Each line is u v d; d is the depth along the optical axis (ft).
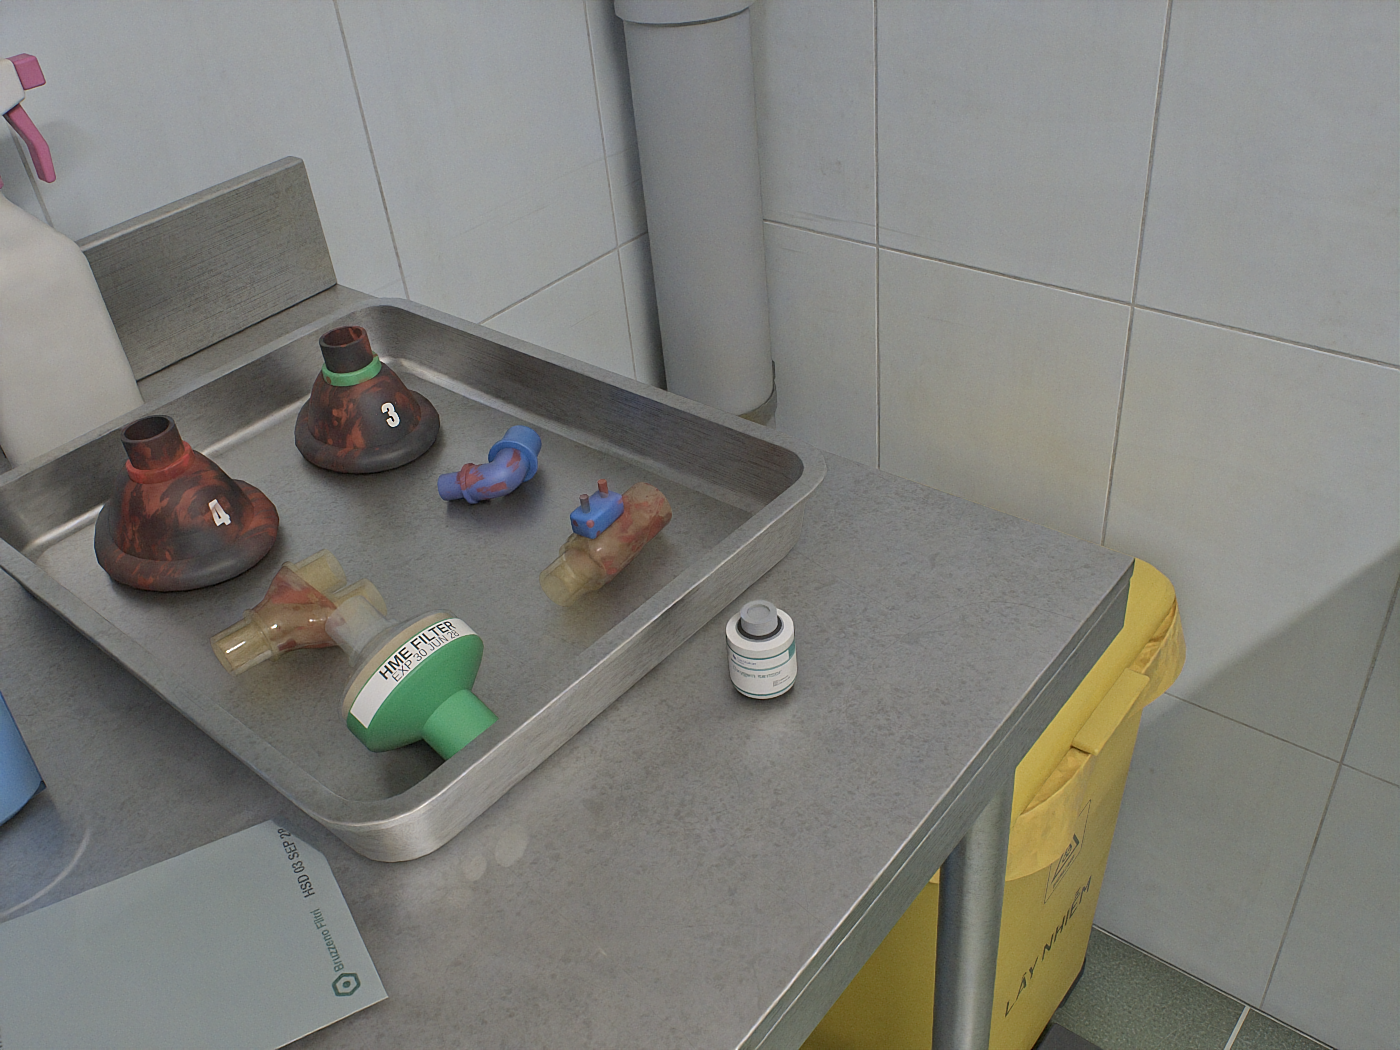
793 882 1.501
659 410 2.187
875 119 3.539
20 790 1.680
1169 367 3.346
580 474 2.253
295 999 1.405
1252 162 2.924
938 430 3.991
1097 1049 4.250
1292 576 3.432
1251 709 3.760
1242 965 4.362
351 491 2.272
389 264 3.247
